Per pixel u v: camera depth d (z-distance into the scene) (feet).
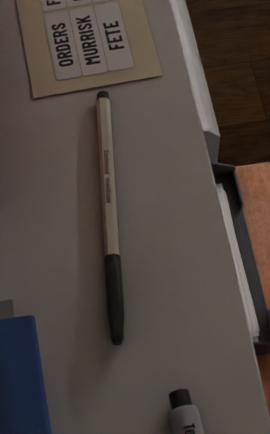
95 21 2.124
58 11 2.140
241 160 7.149
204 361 1.774
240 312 1.817
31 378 1.498
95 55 2.082
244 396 1.743
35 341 1.528
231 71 7.510
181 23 5.364
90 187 1.940
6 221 1.908
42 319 1.815
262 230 4.244
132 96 2.037
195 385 1.754
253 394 1.744
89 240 1.887
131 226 1.900
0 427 1.467
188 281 1.846
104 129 1.972
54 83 2.052
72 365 1.774
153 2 2.151
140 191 1.935
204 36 7.667
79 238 1.890
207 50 7.604
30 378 1.498
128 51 2.086
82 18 2.128
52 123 2.009
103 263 1.865
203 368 1.768
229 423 1.720
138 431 1.716
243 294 4.066
